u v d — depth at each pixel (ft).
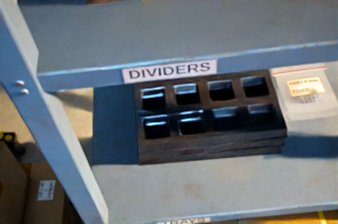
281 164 2.456
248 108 2.434
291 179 2.395
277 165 2.453
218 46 1.317
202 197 2.365
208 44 1.325
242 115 2.403
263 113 2.482
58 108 1.522
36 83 1.321
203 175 2.446
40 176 4.511
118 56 1.320
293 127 2.601
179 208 2.335
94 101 2.827
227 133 2.337
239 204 2.326
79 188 1.906
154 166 2.502
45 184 4.449
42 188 4.423
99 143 2.625
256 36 1.332
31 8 1.485
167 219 2.304
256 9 1.406
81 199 1.997
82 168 1.811
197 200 2.356
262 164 2.464
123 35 1.375
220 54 1.299
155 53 1.317
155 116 2.441
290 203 2.311
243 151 2.470
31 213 4.266
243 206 2.318
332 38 1.304
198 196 2.370
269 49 1.298
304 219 3.160
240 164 2.473
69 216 4.484
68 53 1.342
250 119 2.383
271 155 2.495
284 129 2.337
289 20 1.364
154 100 2.593
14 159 4.151
